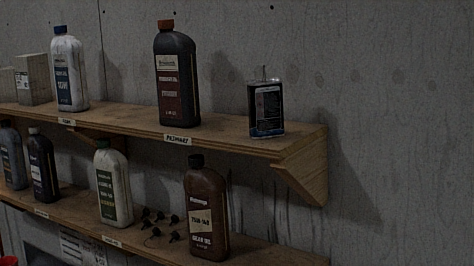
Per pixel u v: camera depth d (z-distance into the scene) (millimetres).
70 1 1598
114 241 1354
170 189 1481
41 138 1613
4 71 1665
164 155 1467
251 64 1212
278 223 1260
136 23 1428
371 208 1092
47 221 1982
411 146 1008
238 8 1201
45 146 1597
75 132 1409
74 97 1422
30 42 1795
